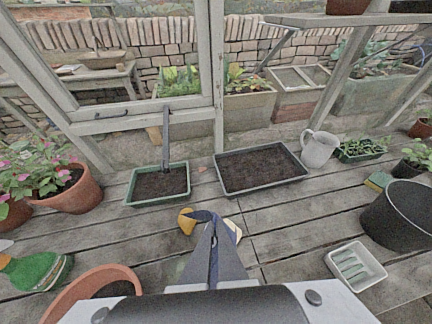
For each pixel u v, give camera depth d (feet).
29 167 1.384
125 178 2.202
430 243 1.180
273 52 1.389
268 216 1.782
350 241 1.585
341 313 0.180
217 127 2.286
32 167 1.390
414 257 1.479
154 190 1.933
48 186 1.504
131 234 1.658
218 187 2.075
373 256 1.489
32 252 1.547
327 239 1.601
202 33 1.502
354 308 0.185
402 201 1.601
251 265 1.450
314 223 1.720
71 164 1.786
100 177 2.219
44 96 1.530
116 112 1.850
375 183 1.973
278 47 1.318
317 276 1.384
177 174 2.096
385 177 2.034
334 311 0.183
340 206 1.860
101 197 1.943
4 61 1.289
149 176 2.074
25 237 1.649
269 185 1.864
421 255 1.490
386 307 1.238
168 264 1.461
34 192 1.564
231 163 2.240
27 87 1.445
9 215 1.606
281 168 2.152
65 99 1.632
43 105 1.578
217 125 2.260
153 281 1.372
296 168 2.155
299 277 1.381
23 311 1.246
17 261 1.094
